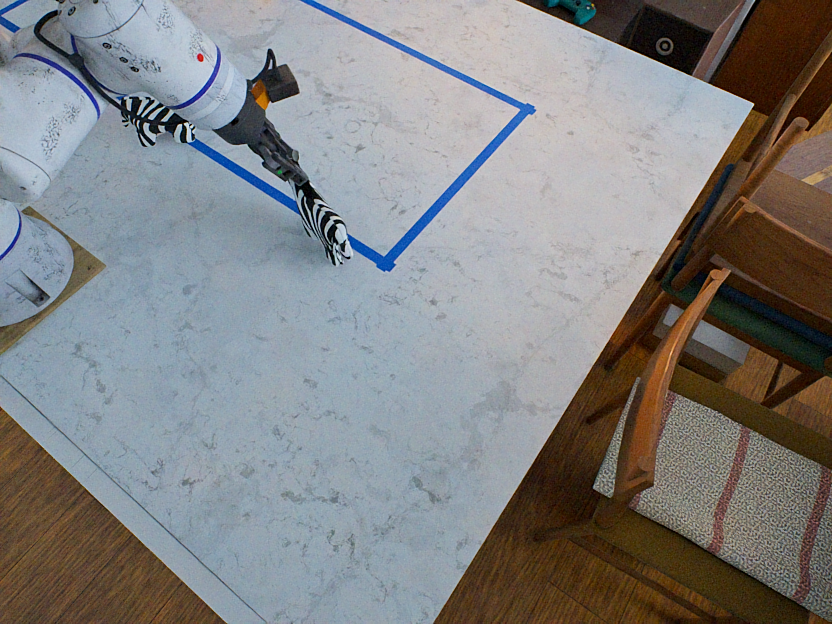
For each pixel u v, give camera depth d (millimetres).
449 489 761
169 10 591
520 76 1175
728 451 1091
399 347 864
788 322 1214
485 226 981
